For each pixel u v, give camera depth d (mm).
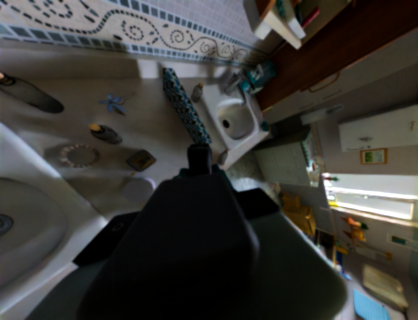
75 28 185
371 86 1030
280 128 1935
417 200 1234
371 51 384
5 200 226
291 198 2551
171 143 370
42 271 186
